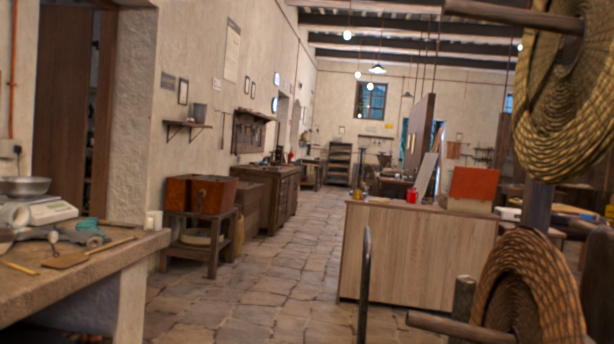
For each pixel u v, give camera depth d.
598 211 7.879
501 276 1.022
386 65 12.952
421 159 6.460
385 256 3.323
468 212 3.295
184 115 4.001
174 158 3.888
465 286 1.622
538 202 1.170
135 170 3.440
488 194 3.253
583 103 0.759
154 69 3.367
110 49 3.338
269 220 5.482
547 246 0.793
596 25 0.750
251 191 4.824
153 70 3.369
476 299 1.139
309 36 10.715
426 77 12.828
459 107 12.766
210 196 3.656
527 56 1.030
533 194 1.170
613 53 0.654
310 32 11.009
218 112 4.901
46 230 1.671
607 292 0.964
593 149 0.681
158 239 1.886
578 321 0.664
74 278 1.339
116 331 1.804
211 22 4.409
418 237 3.282
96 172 3.419
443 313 3.440
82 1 5.632
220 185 3.660
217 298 3.278
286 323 2.957
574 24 0.821
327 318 3.111
